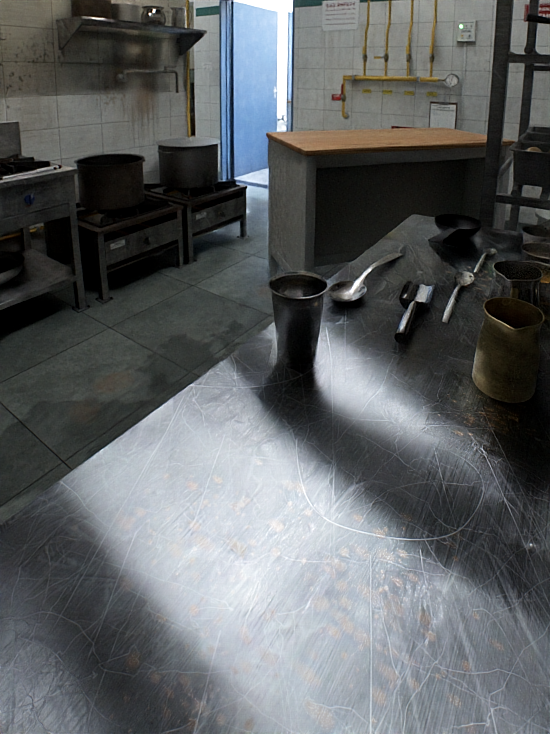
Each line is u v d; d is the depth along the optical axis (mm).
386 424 464
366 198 2457
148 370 1771
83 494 369
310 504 369
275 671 253
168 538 335
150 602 289
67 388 1638
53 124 2589
